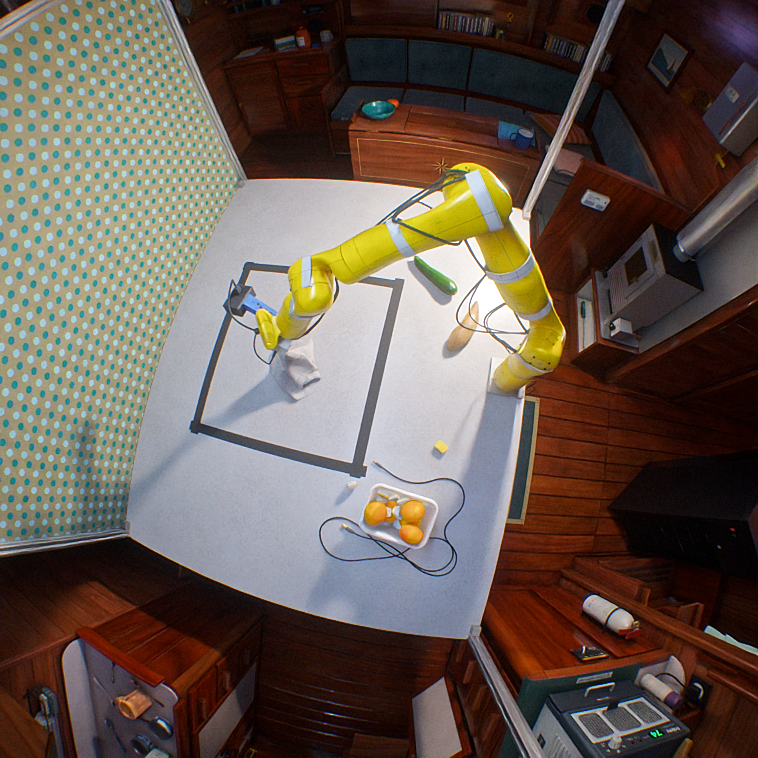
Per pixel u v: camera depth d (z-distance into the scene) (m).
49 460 0.567
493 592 1.376
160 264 0.940
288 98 1.868
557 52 1.328
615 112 1.336
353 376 1.028
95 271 0.657
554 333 0.689
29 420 0.496
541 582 1.490
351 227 1.170
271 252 1.150
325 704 1.301
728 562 0.717
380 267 0.505
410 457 0.967
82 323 0.654
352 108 1.821
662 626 0.652
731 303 0.773
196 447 0.975
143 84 0.513
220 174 1.095
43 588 0.670
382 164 1.550
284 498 0.938
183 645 0.856
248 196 1.236
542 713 0.524
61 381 0.605
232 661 0.980
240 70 1.549
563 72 1.416
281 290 1.107
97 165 0.519
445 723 0.889
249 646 1.178
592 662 0.641
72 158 0.431
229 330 1.074
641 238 1.078
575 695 0.519
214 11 1.079
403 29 1.407
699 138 0.772
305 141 2.305
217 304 1.101
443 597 0.859
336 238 1.158
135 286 0.846
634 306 1.221
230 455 0.970
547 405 1.733
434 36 1.434
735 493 0.758
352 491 0.944
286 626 1.445
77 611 0.689
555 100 1.695
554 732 0.436
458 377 1.024
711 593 0.932
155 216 0.834
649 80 0.983
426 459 0.965
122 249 0.739
